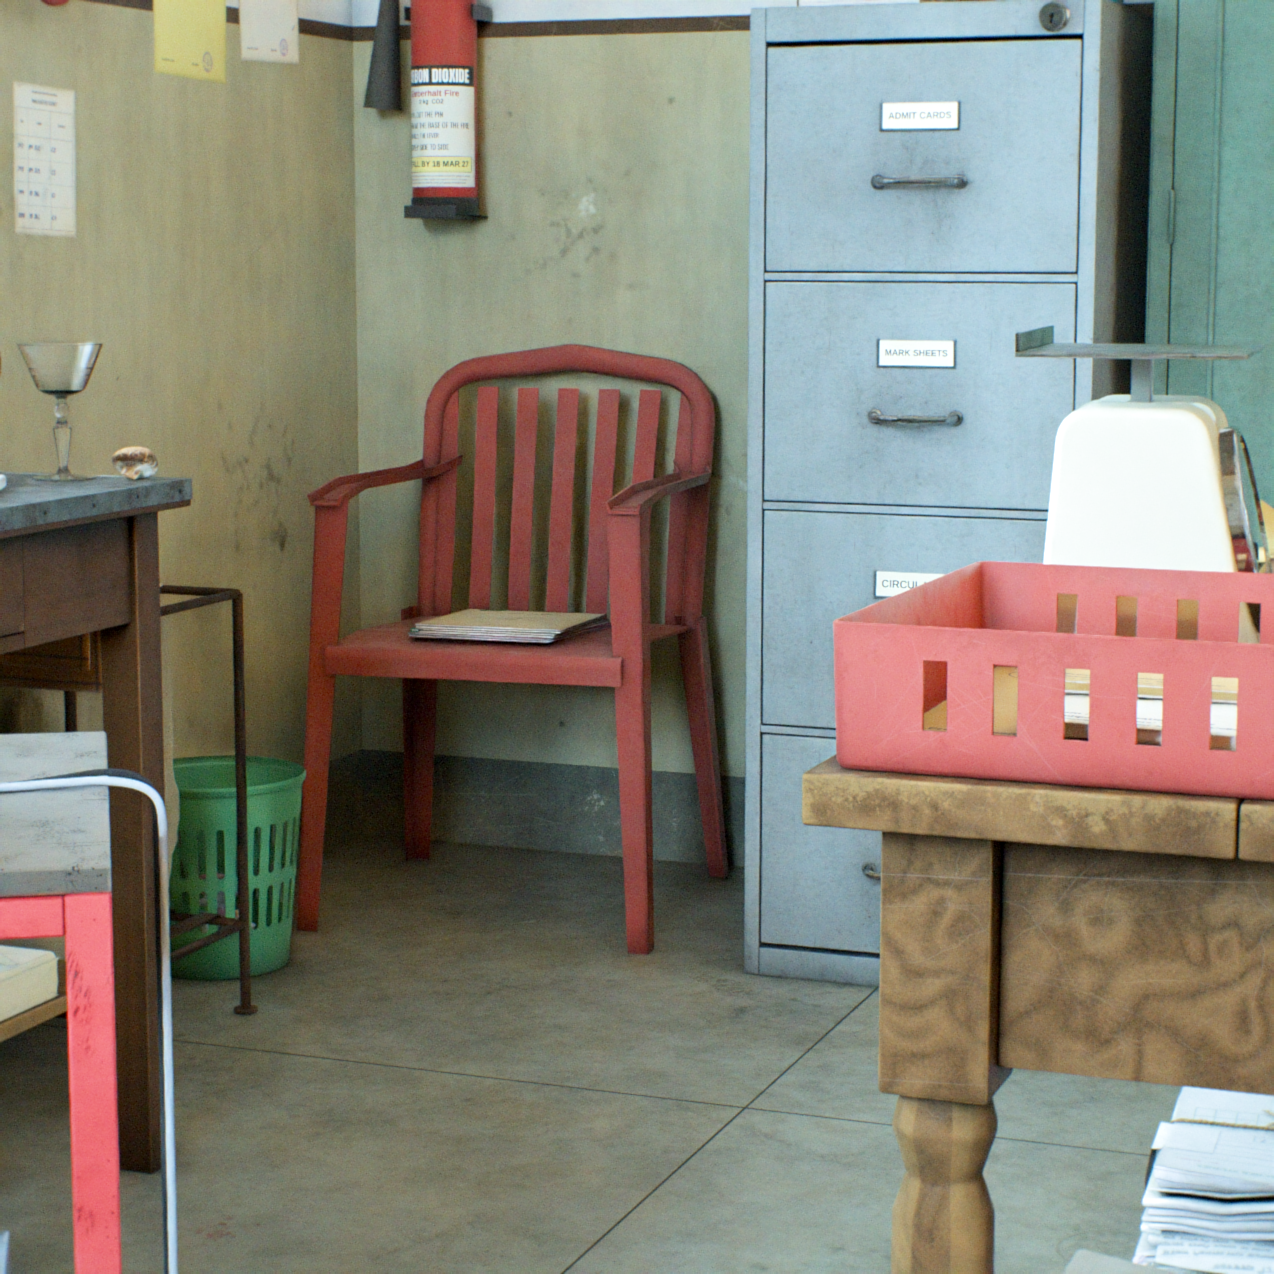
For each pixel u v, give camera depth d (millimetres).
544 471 4531
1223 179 3579
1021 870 1335
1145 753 1261
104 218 3870
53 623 2783
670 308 4414
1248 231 3577
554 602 4383
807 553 3725
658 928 4095
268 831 3790
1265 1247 1946
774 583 3748
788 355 3697
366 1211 2897
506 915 4173
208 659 4209
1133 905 1317
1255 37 3541
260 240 4293
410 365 4592
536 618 4175
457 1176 3006
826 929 3788
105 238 3875
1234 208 3579
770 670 3767
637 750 3925
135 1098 3004
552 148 4450
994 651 1280
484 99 4481
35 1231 2837
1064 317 3557
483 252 4517
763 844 3805
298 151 4394
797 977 3813
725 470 4418
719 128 4345
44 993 2885
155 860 1820
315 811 4059
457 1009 3661
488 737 4632
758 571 3754
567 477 4386
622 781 3934
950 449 3635
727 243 4365
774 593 3750
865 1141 3124
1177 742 1255
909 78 3588
